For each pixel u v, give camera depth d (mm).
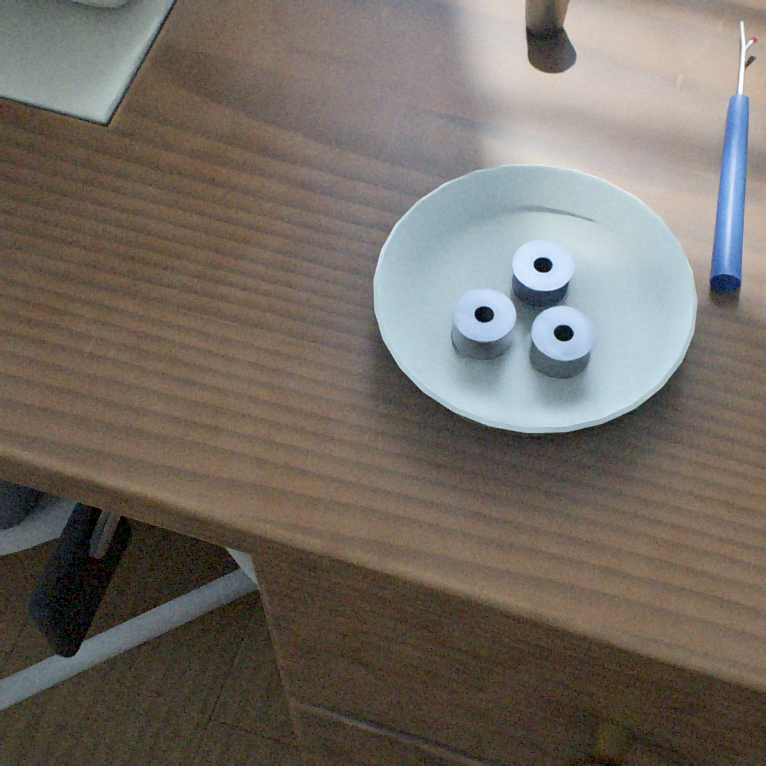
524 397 421
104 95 488
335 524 403
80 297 444
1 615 1189
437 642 479
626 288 440
